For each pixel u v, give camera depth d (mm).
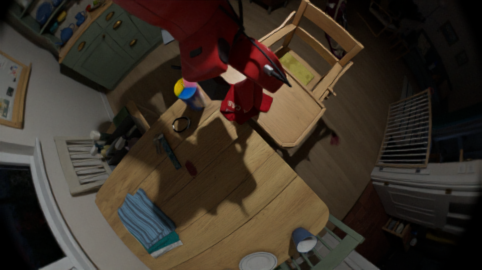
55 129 433
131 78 1383
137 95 1341
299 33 667
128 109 846
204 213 465
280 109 537
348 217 1078
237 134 519
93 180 564
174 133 520
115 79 1254
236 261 419
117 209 452
